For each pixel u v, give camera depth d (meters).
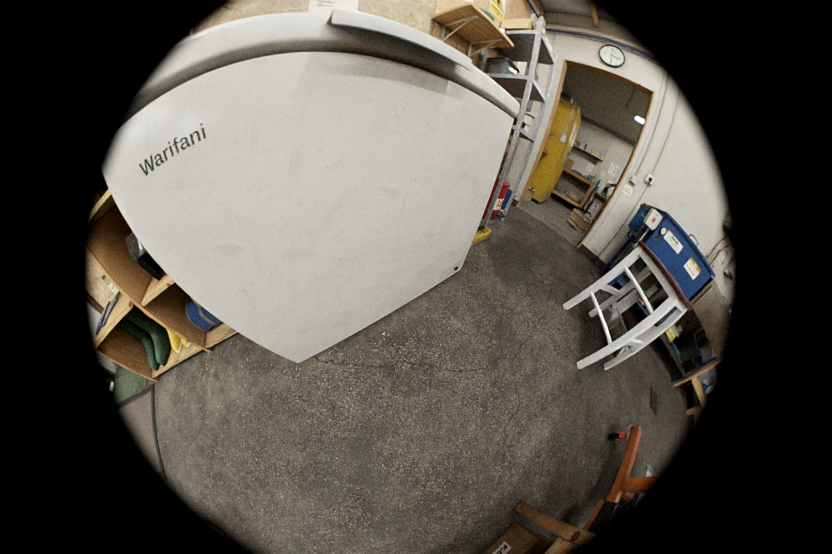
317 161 0.181
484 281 0.891
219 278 0.164
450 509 0.179
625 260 0.393
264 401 0.364
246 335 0.259
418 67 0.150
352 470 0.274
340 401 0.441
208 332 0.421
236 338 0.495
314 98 0.117
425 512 0.175
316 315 0.387
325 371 0.506
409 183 0.310
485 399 0.473
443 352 0.607
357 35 0.071
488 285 0.872
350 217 0.281
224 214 0.131
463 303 0.779
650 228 0.404
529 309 0.771
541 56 0.324
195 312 0.341
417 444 0.363
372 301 0.519
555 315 0.745
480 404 0.461
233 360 0.424
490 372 0.548
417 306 0.750
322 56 0.079
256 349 0.494
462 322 0.706
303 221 0.226
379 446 0.349
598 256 1.127
